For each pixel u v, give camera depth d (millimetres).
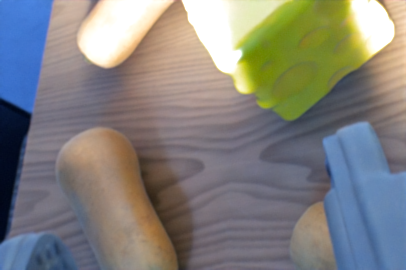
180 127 550
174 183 528
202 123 543
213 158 524
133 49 593
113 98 593
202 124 542
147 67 593
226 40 439
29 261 139
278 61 455
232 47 435
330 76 495
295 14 435
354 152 137
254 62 443
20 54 1058
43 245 147
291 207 480
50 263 148
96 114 592
